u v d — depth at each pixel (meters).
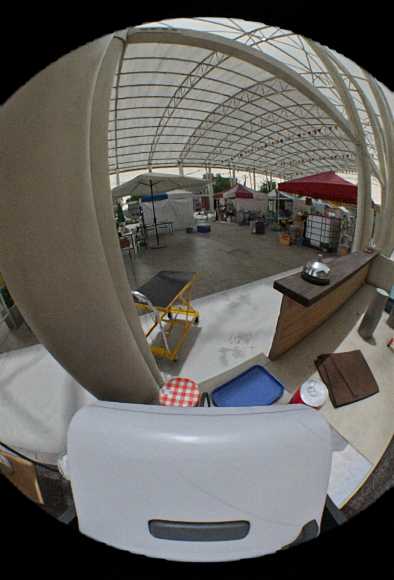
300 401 0.238
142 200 8.006
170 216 9.074
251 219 10.459
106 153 0.374
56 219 0.116
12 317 1.814
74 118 0.074
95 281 0.189
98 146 0.323
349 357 0.384
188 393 0.299
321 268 0.327
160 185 6.014
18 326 1.896
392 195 0.949
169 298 1.358
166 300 1.332
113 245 0.504
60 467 0.089
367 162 1.055
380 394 0.228
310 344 0.485
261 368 0.426
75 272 0.155
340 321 0.554
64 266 0.141
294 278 0.375
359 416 0.212
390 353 0.328
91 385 0.224
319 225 4.415
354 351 0.396
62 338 0.161
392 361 0.296
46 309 0.136
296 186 4.333
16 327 1.831
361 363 0.346
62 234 0.128
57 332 0.154
